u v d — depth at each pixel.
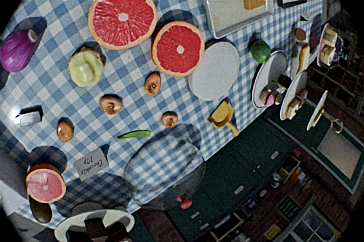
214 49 0.407
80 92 0.312
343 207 1.469
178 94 0.460
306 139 2.388
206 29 0.392
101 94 0.342
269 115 2.838
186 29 0.309
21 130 0.259
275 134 2.010
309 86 2.996
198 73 0.423
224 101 0.571
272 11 0.439
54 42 0.228
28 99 0.245
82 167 0.379
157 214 1.760
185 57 0.338
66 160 0.367
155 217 1.743
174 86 0.439
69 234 0.357
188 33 0.315
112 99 0.350
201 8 0.351
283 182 1.941
